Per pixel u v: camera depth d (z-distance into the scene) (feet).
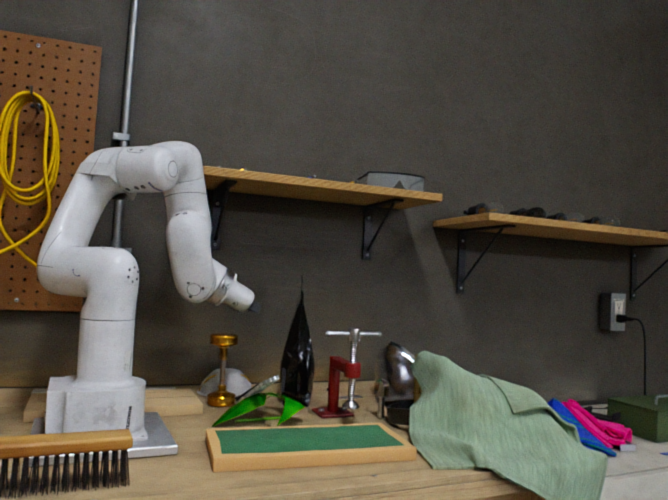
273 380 2.897
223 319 4.189
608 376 5.669
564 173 5.517
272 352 4.326
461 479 2.431
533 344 5.303
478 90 5.146
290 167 4.426
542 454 2.701
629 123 5.897
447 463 2.538
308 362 3.594
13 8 3.702
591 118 5.683
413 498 2.338
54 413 2.419
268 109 4.371
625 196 5.837
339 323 4.546
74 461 2.109
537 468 2.567
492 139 5.189
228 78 4.257
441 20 5.015
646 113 6.005
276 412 3.396
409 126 4.852
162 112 4.063
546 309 5.376
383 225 4.726
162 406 3.160
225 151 4.232
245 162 4.289
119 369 2.599
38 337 3.709
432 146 4.935
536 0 5.454
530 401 2.926
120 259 2.618
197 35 4.176
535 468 2.564
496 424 2.863
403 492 2.320
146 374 3.967
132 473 2.249
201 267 3.208
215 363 4.156
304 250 4.451
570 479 2.608
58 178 3.712
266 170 4.351
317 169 4.513
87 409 2.452
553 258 5.428
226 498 2.054
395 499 2.305
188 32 4.150
